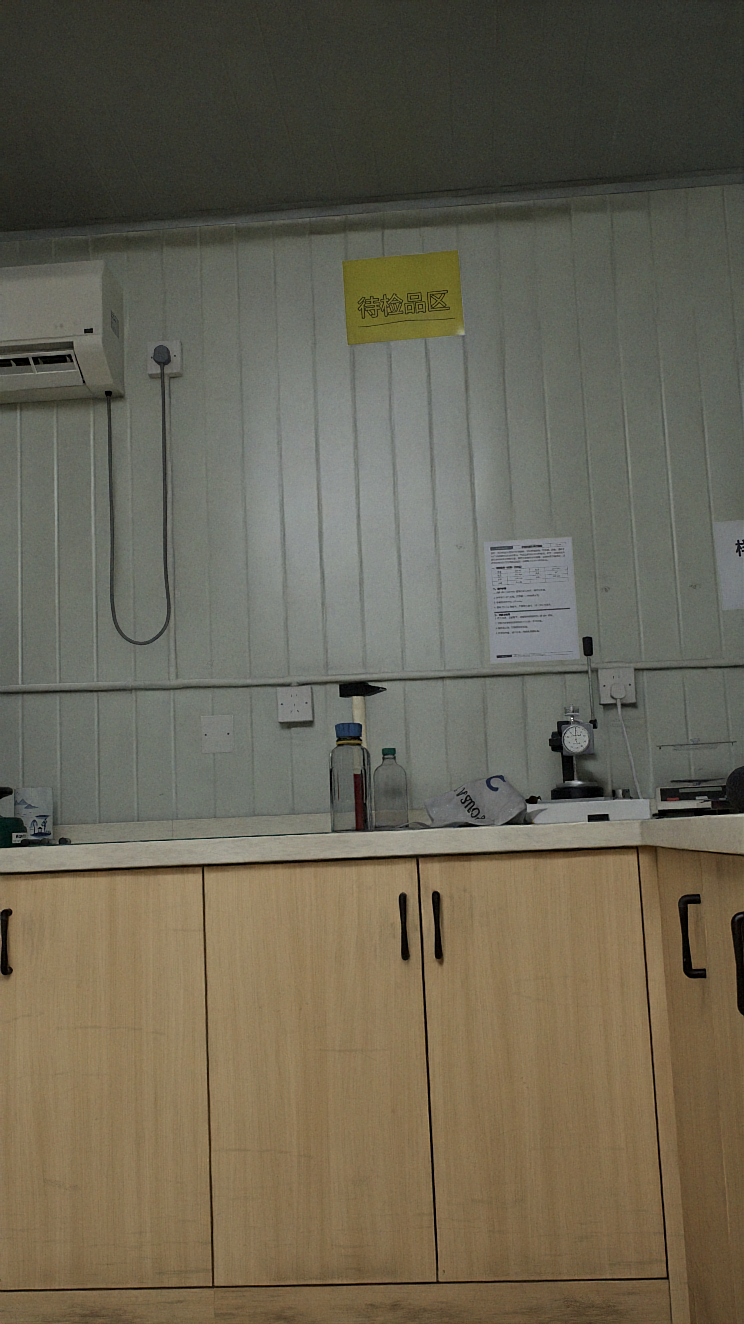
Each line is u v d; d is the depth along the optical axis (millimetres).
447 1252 2361
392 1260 2366
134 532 3280
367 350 3296
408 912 2449
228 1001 2453
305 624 3213
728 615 3133
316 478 3262
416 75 2826
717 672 3117
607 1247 2340
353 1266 2370
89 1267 2407
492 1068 2398
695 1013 2065
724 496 3173
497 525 3208
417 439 3254
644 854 2429
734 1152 1795
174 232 3382
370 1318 2358
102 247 3392
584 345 3253
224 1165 2413
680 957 2191
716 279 3249
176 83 2819
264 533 3253
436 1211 2372
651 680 3127
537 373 3253
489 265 3301
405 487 3240
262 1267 2383
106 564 3274
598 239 3288
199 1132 2424
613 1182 2354
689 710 3110
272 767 3171
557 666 3130
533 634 3163
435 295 3299
